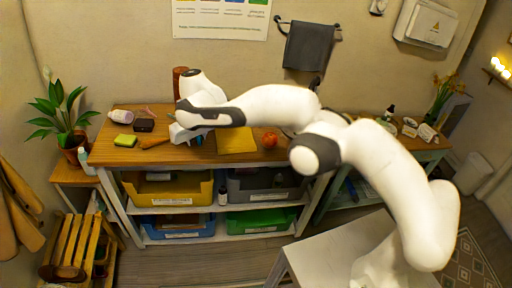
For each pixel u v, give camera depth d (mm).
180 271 1308
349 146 488
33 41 808
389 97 1439
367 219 853
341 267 699
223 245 1485
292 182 1399
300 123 552
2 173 538
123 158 868
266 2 952
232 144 997
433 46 1135
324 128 523
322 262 709
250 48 1088
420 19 984
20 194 638
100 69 994
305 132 516
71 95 943
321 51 1069
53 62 903
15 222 578
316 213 1630
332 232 798
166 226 1424
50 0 726
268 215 1618
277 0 957
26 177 818
